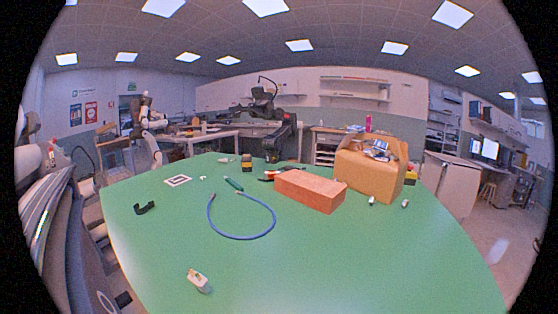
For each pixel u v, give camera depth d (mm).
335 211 365
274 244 259
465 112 1290
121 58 1710
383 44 2304
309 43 2988
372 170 412
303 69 2343
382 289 143
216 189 463
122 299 285
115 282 371
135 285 103
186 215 314
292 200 421
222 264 201
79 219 202
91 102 1527
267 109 510
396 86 1823
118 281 396
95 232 489
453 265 119
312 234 286
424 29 1189
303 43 3014
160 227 252
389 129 2063
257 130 2176
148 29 1327
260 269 201
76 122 1190
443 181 786
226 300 139
